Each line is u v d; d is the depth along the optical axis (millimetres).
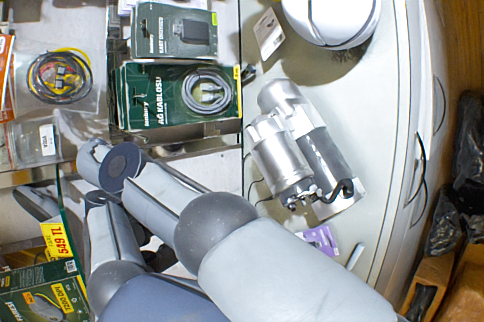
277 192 348
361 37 304
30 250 351
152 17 337
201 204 55
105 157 73
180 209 58
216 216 52
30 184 386
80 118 436
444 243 746
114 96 452
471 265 721
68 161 408
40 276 290
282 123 379
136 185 64
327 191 374
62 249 311
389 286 587
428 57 422
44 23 351
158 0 403
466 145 658
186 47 382
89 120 449
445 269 824
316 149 390
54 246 305
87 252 62
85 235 70
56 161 401
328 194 369
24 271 290
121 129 469
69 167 411
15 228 369
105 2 416
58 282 292
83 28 403
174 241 54
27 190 349
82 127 442
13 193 341
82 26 400
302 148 400
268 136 358
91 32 415
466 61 795
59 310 295
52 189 417
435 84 483
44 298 278
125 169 68
